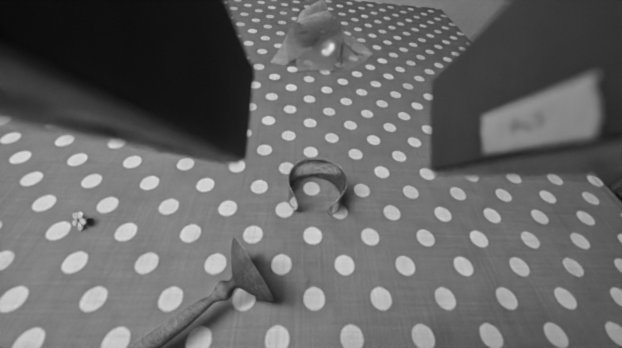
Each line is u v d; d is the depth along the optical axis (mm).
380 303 228
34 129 322
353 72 484
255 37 540
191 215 266
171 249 242
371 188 310
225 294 191
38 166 287
